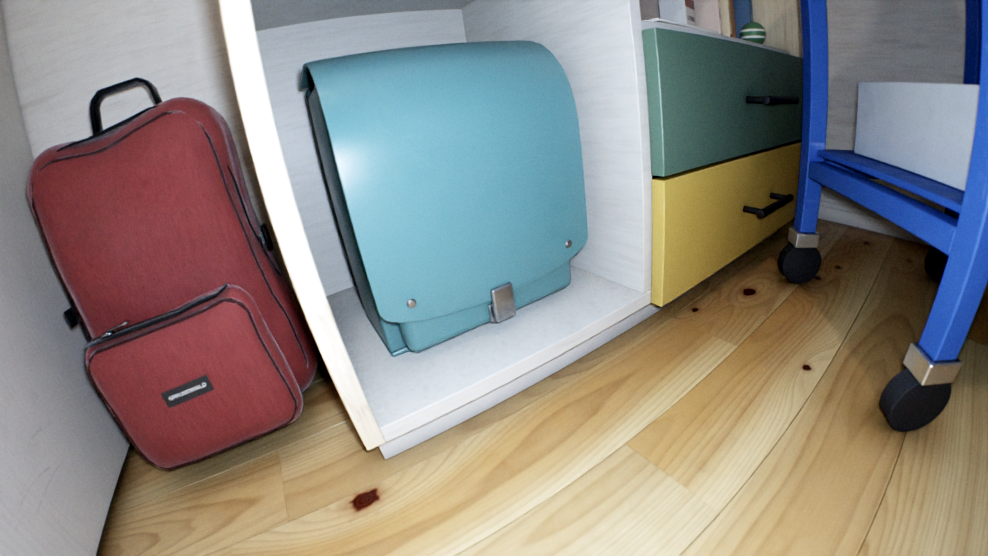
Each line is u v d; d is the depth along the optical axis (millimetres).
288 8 377
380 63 302
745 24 538
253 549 260
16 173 259
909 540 169
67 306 328
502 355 385
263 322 347
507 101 347
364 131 287
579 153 405
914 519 181
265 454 370
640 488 289
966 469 190
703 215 447
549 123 374
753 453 291
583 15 371
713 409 351
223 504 304
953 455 207
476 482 322
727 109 420
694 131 392
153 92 308
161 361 281
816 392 332
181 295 325
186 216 316
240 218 362
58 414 255
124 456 345
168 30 357
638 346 471
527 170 376
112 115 350
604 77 385
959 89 199
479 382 352
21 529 149
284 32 438
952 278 197
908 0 428
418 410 325
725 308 512
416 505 304
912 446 235
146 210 291
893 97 298
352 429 401
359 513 299
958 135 212
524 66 359
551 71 373
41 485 193
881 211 295
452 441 373
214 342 307
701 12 564
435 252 349
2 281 219
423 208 331
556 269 445
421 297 355
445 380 360
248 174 481
